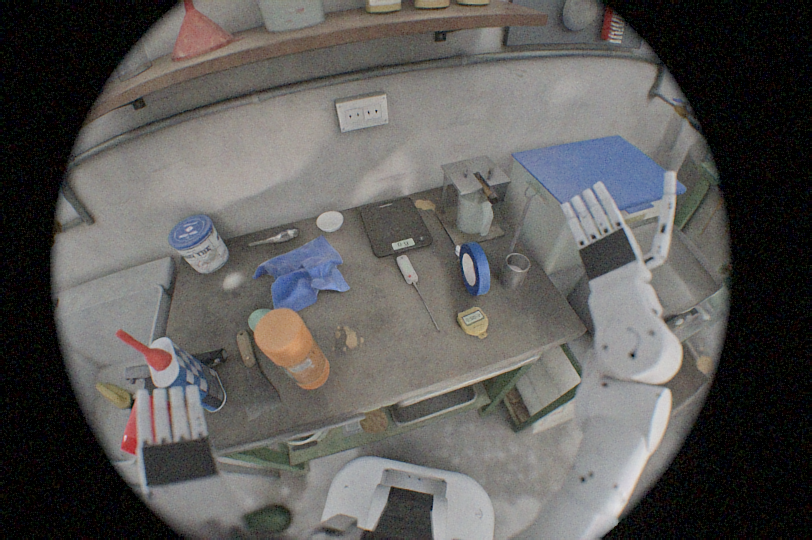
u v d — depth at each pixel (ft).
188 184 2.411
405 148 2.775
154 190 2.343
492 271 2.474
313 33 1.347
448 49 2.191
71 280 2.661
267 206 2.822
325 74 2.105
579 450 1.018
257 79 1.991
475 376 2.102
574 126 3.094
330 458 4.045
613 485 0.842
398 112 2.491
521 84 2.569
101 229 2.411
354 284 2.486
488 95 2.580
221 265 2.704
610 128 3.244
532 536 0.877
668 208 1.129
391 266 2.581
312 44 1.366
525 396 3.990
